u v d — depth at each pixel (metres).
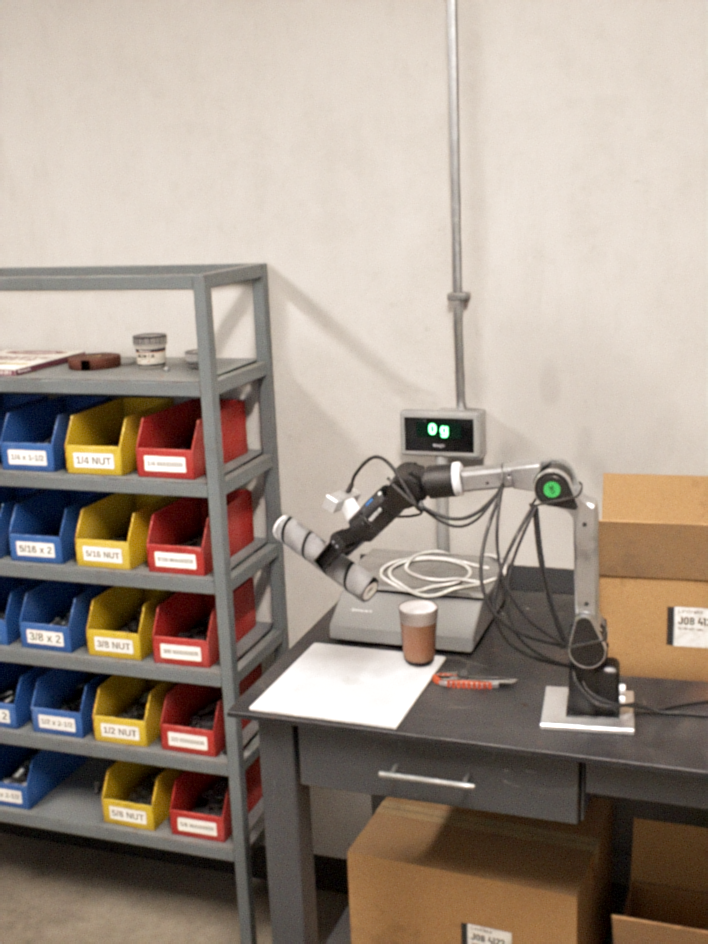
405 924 2.297
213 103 2.613
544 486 1.890
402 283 2.566
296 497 2.783
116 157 2.727
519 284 2.479
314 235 2.608
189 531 2.776
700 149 2.294
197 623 2.828
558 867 2.225
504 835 2.340
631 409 2.463
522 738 1.934
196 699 2.858
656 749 1.878
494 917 2.213
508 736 1.943
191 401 2.760
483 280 2.503
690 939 2.022
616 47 2.300
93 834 2.826
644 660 2.140
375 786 2.055
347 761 2.063
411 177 2.502
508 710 2.037
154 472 2.539
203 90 2.614
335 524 2.766
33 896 3.056
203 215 2.688
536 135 2.393
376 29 2.451
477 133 2.432
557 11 2.321
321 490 2.756
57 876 3.141
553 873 2.207
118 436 2.813
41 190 2.815
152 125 2.676
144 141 2.693
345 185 2.556
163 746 2.713
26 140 2.796
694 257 2.346
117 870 3.157
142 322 2.810
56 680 2.911
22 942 2.870
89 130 2.733
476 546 2.658
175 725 2.764
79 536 2.666
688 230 2.338
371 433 2.678
